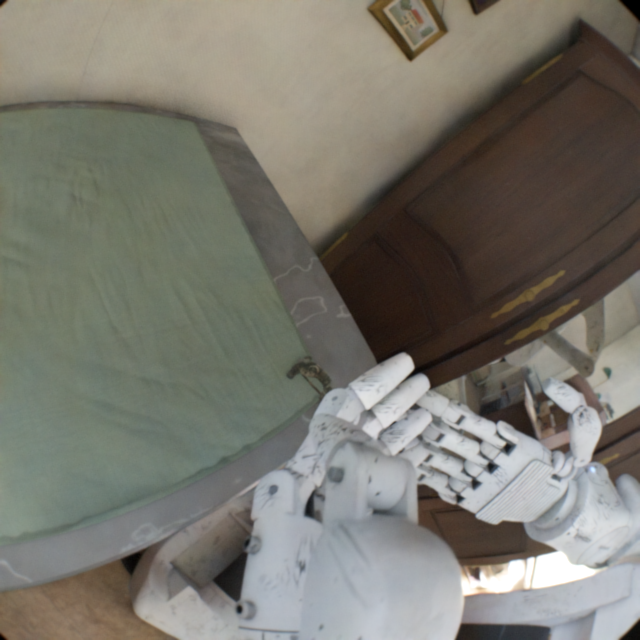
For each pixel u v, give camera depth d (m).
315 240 0.981
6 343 0.074
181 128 0.269
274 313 0.218
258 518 0.065
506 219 0.534
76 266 0.122
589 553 0.065
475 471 0.146
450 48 0.314
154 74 0.213
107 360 0.116
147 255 0.164
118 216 0.158
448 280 0.679
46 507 0.055
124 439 0.104
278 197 0.326
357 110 0.460
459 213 0.617
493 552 0.615
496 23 0.217
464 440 0.152
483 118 0.484
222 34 0.203
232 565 0.328
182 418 0.131
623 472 0.298
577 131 0.310
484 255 0.597
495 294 0.601
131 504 0.088
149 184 0.193
